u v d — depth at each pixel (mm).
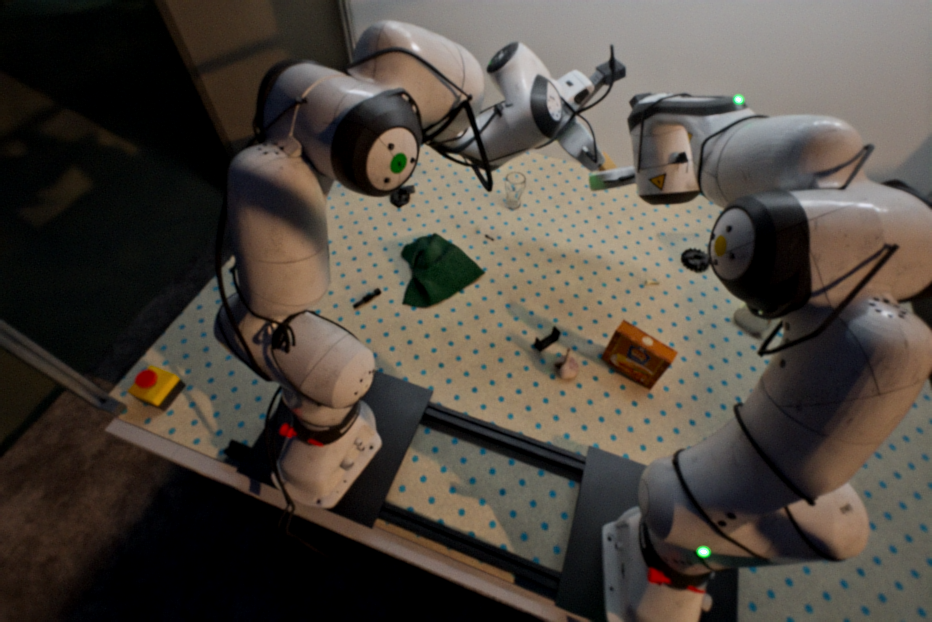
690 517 521
